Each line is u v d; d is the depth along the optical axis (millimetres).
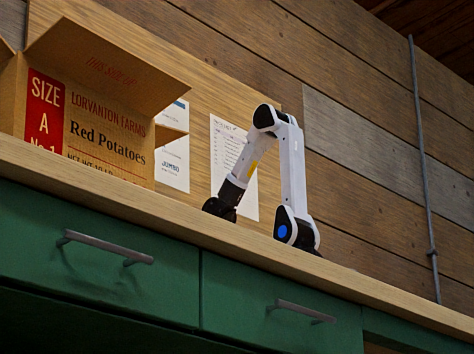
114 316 1444
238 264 1665
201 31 3050
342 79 3632
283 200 2111
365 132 3654
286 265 1706
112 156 1579
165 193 2684
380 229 3541
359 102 3681
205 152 2867
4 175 1336
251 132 2245
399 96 3939
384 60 3922
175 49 2895
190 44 2989
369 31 3893
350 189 3462
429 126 4066
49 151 1358
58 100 1517
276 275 1754
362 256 3398
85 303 1429
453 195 4057
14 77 1467
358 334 1882
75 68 1536
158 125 1703
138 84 1598
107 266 1434
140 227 1509
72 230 1402
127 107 1640
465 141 4287
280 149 2160
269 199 3044
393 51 4003
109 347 1601
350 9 3824
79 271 1390
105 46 1505
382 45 3945
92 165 1537
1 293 1327
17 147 1317
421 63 4169
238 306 1634
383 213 3589
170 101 1652
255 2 3328
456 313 2117
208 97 2952
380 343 1998
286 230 2052
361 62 3778
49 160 1353
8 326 1471
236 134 3006
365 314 1920
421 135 3925
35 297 1348
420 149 3904
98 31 2662
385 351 2267
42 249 1351
